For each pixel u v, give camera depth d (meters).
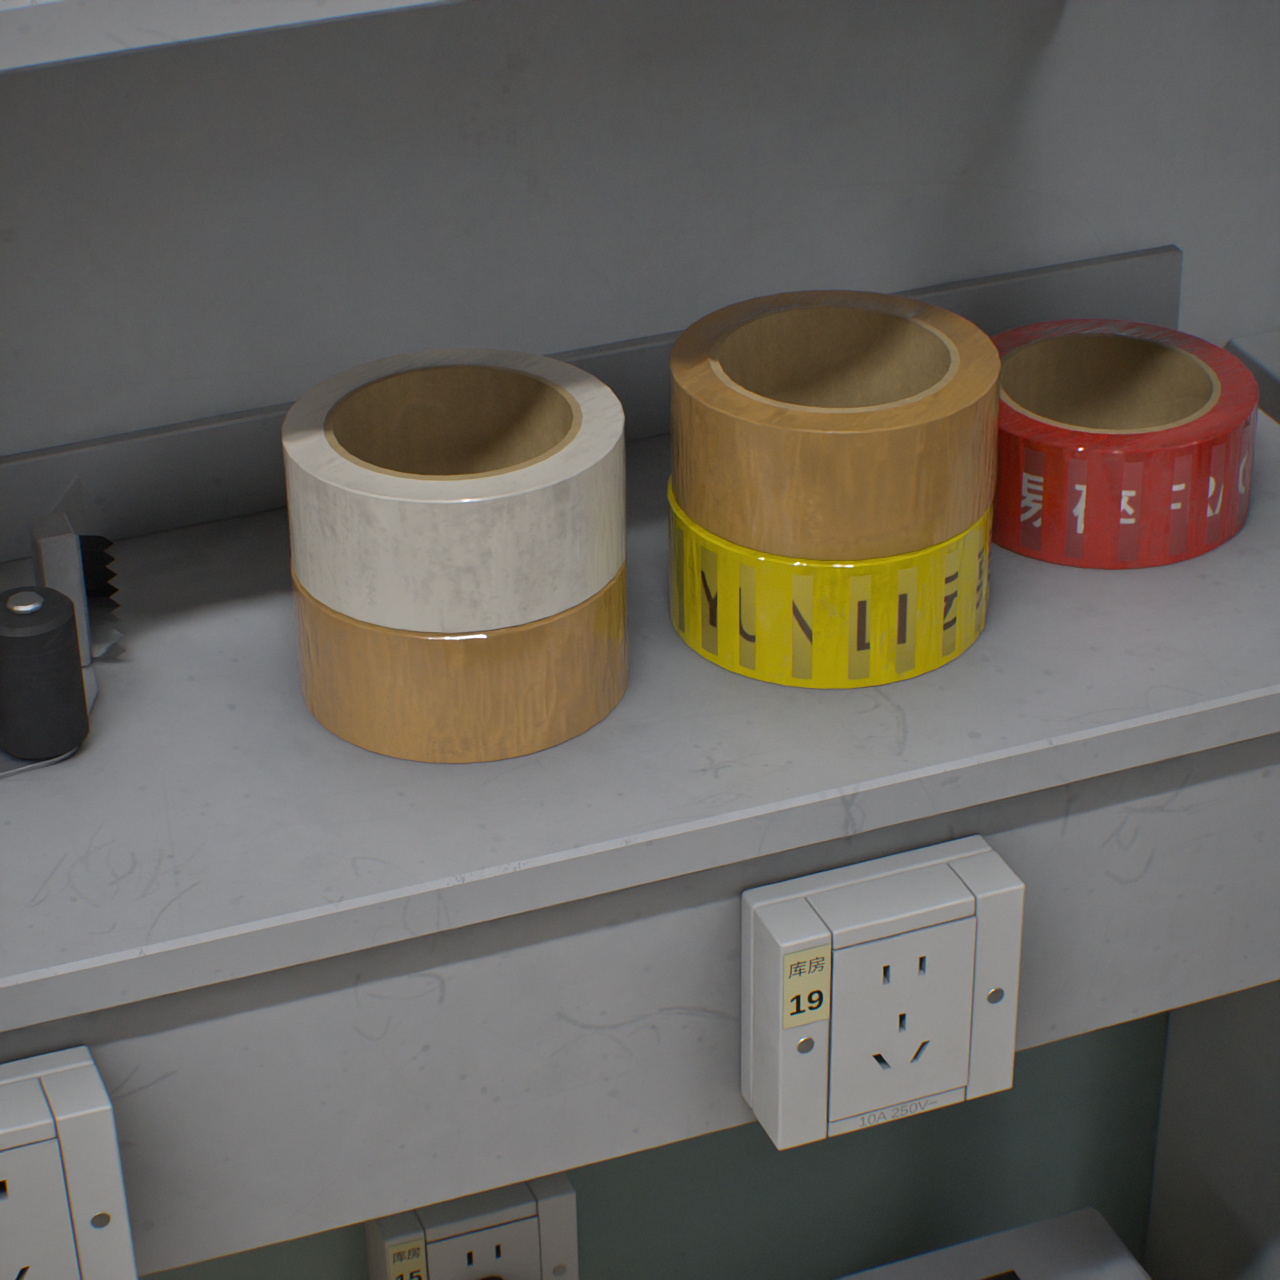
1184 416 1.186
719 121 1.187
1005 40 1.213
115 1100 0.991
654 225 1.198
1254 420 1.146
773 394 1.114
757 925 1.029
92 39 0.808
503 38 1.139
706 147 1.190
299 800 1.020
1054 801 1.070
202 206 1.129
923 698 1.064
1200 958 1.132
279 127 1.125
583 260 1.195
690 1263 1.470
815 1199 1.478
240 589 1.136
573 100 1.161
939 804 1.036
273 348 1.167
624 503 1.043
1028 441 1.121
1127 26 1.229
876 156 1.218
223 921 0.964
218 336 1.156
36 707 1.024
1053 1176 1.529
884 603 1.055
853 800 1.022
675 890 1.030
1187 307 1.306
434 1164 1.050
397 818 1.010
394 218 1.159
